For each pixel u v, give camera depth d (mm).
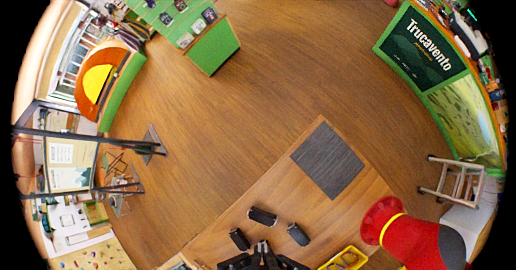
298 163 420
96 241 1329
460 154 623
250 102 1455
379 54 1159
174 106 1685
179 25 863
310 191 405
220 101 1532
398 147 1069
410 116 1049
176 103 1682
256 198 438
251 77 1484
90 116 1672
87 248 948
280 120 1372
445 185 775
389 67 1146
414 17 451
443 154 845
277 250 402
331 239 368
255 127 1417
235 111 1480
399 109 1095
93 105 1658
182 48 1002
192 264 463
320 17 1387
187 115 1616
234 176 1413
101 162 2248
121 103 2126
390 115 1121
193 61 1186
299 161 419
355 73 1246
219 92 1548
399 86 1105
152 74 1918
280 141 1353
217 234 452
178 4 669
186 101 1644
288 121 1355
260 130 1404
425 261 64
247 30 1579
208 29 1011
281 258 154
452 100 548
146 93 1892
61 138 388
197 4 807
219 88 1554
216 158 1474
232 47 1422
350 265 323
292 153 426
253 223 431
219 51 1335
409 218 208
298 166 421
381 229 271
